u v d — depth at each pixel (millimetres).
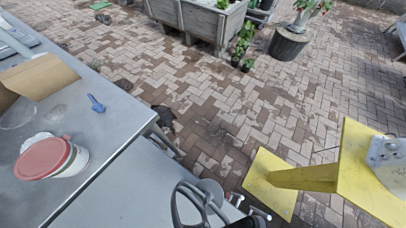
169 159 384
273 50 1984
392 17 3164
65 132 412
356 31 2680
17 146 383
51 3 2689
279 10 3059
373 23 2928
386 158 396
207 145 1260
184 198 335
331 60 2101
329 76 1889
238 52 1709
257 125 1404
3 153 371
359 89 1776
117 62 1833
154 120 474
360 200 365
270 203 1024
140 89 1591
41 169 275
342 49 2292
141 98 1524
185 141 1271
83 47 1971
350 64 2068
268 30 2524
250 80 1766
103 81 532
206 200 246
